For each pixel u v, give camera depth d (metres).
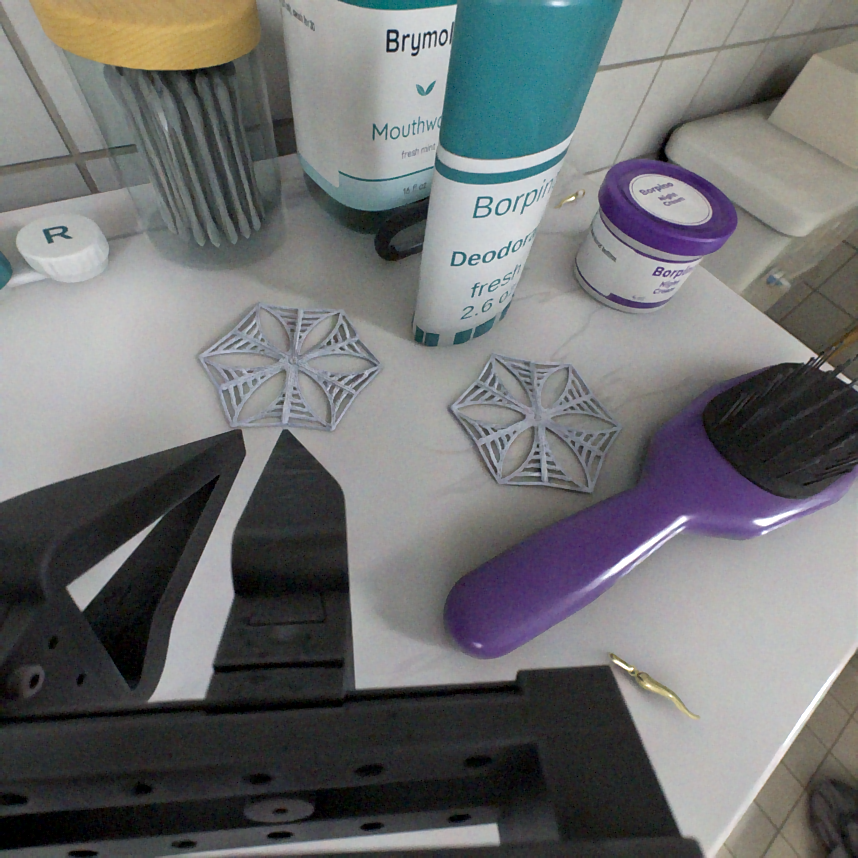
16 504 0.080
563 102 0.134
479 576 0.142
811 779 0.895
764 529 0.167
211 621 0.139
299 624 0.069
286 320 0.205
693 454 0.177
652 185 0.220
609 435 0.198
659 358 0.228
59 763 0.054
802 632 0.163
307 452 0.118
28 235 0.192
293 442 0.127
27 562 0.068
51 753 0.054
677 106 0.527
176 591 0.109
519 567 0.143
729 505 0.166
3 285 0.187
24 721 0.060
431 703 0.062
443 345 0.211
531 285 0.244
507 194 0.151
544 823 0.056
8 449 0.158
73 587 0.138
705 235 0.200
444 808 0.072
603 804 0.054
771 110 0.587
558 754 0.058
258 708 0.061
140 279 0.208
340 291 0.221
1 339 0.181
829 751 0.926
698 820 0.129
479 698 0.063
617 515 0.158
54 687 0.071
